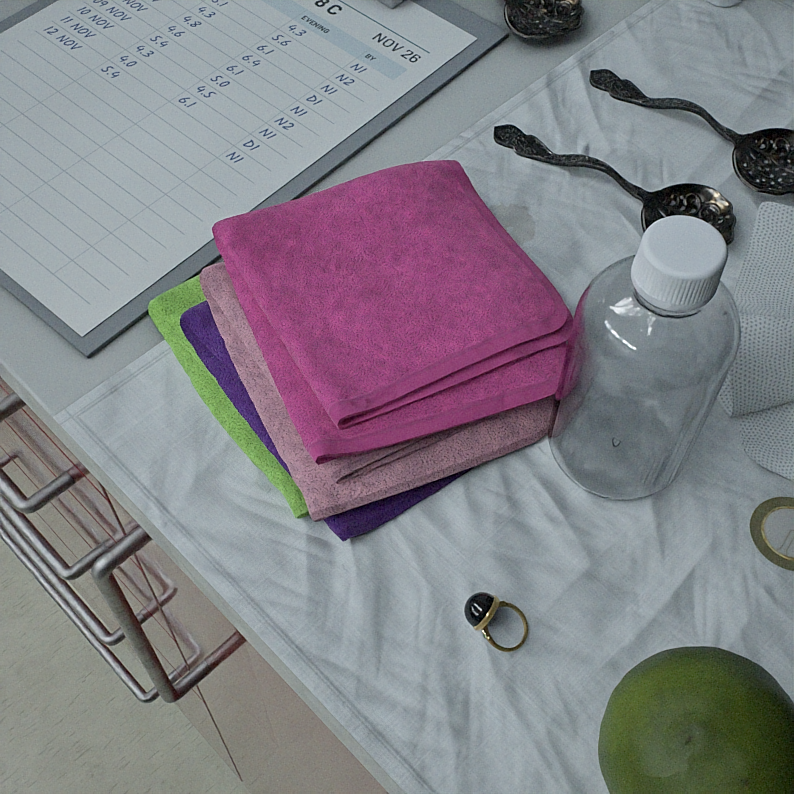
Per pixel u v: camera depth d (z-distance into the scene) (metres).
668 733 0.332
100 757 1.270
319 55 0.611
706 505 0.454
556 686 0.409
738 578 0.435
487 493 0.456
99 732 1.287
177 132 0.574
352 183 0.510
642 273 0.362
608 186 0.559
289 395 0.447
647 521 0.449
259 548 0.440
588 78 0.607
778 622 0.425
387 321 0.466
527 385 0.462
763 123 0.587
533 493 0.456
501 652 0.416
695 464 0.465
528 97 0.597
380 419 0.444
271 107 0.586
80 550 0.911
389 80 0.600
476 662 0.414
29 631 1.357
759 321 0.461
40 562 0.874
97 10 0.631
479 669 0.412
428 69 0.605
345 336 0.461
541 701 0.406
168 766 1.265
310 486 0.437
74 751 1.274
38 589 1.389
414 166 0.518
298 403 0.444
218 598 0.438
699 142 0.578
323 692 0.407
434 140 0.578
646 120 0.587
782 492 0.458
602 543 0.443
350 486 0.438
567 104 0.594
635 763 0.336
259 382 0.463
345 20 0.629
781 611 0.427
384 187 0.506
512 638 0.420
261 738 0.746
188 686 0.709
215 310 0.482
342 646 0.417
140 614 0.849
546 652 0.417
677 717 0.333
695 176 0.564
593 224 0.544
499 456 0.461
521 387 0.461
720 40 0.626
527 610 0.426
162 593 0.668
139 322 0.507
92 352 0.494
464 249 0.492
